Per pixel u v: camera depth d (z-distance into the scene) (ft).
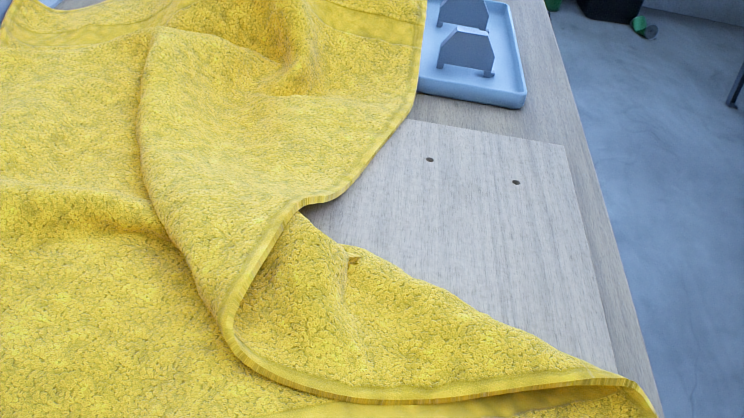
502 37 2.442
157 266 1.352
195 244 1.270
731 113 8.832
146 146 1.523
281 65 1.996
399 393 1.146
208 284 1.214
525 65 2.323
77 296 1.259
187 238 1.281
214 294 1.199
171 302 1.278
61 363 1.146
